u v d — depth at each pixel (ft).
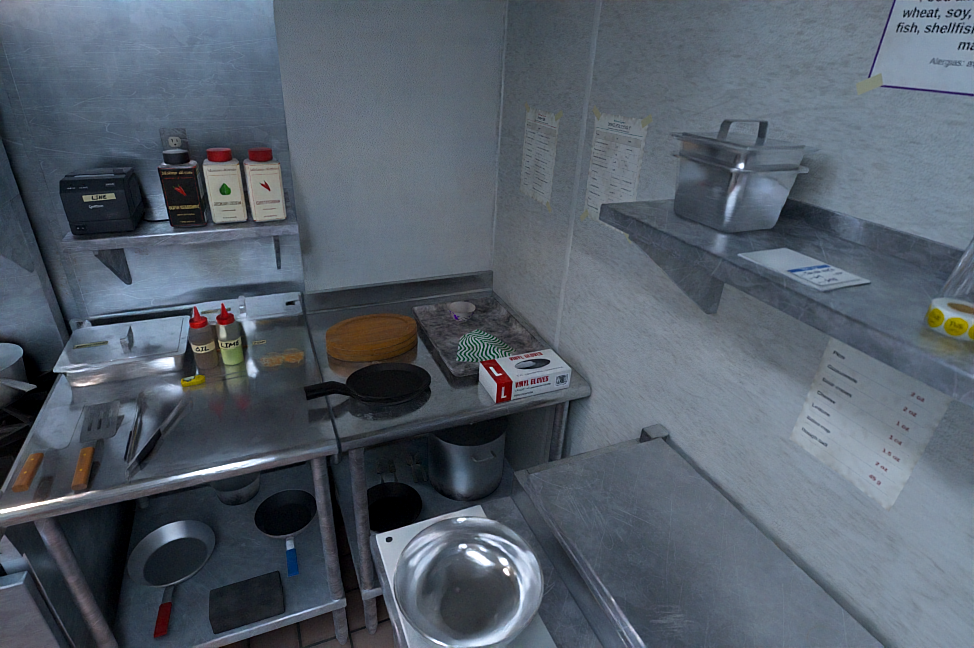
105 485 3.728
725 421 3.677
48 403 4.516
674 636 2.699
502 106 6.144
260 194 4.780
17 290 4.764
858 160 2.612
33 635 3.962
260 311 5.498
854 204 2.662
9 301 4.776
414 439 7.636
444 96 5.884
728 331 3.541
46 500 3.579
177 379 4.936
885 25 2.405
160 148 5.032
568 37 4.741
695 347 3.845
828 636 2.726
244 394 4.781
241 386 4.888
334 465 7.084
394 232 6.361
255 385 4.914
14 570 3.826
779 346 3.191
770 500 3.410
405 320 5.808
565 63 4.844
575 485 3.634
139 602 5.208
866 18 2.477
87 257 5.188
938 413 2.432
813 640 2.705
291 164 5.571
